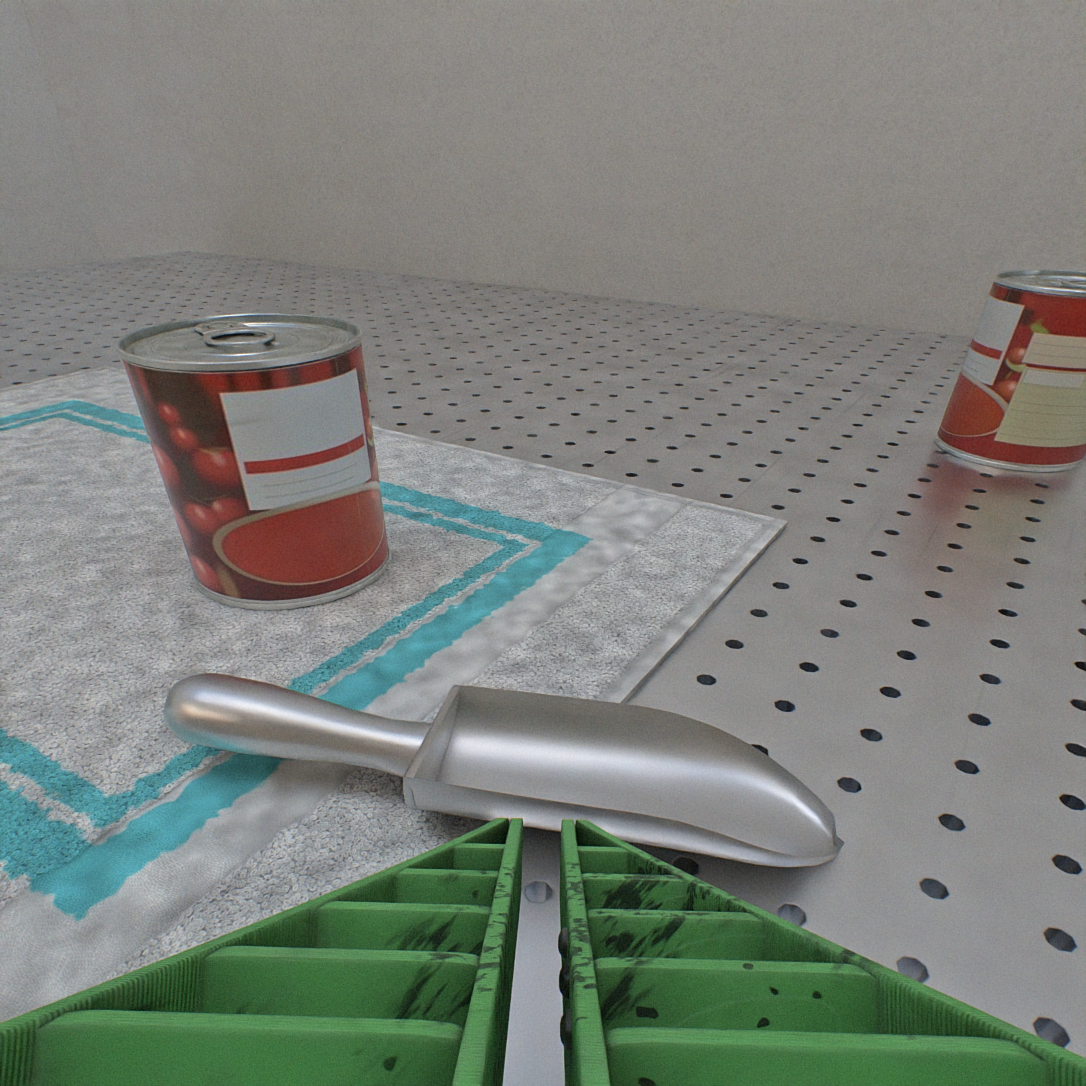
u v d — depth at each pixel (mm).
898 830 198
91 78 1134
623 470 410
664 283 849
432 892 95
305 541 267
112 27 1062
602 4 735
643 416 489
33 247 1252
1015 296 378
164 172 1159
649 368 590
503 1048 77
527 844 193
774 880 184
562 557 318
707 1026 68
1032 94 611
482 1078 50
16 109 1167
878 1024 67
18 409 483
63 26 1108
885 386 551
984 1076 55
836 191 717
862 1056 55
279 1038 56
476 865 107
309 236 1078
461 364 597
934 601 296
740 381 560
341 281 930
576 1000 61
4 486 378
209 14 969
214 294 850
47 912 172
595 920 81
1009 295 381
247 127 1033
